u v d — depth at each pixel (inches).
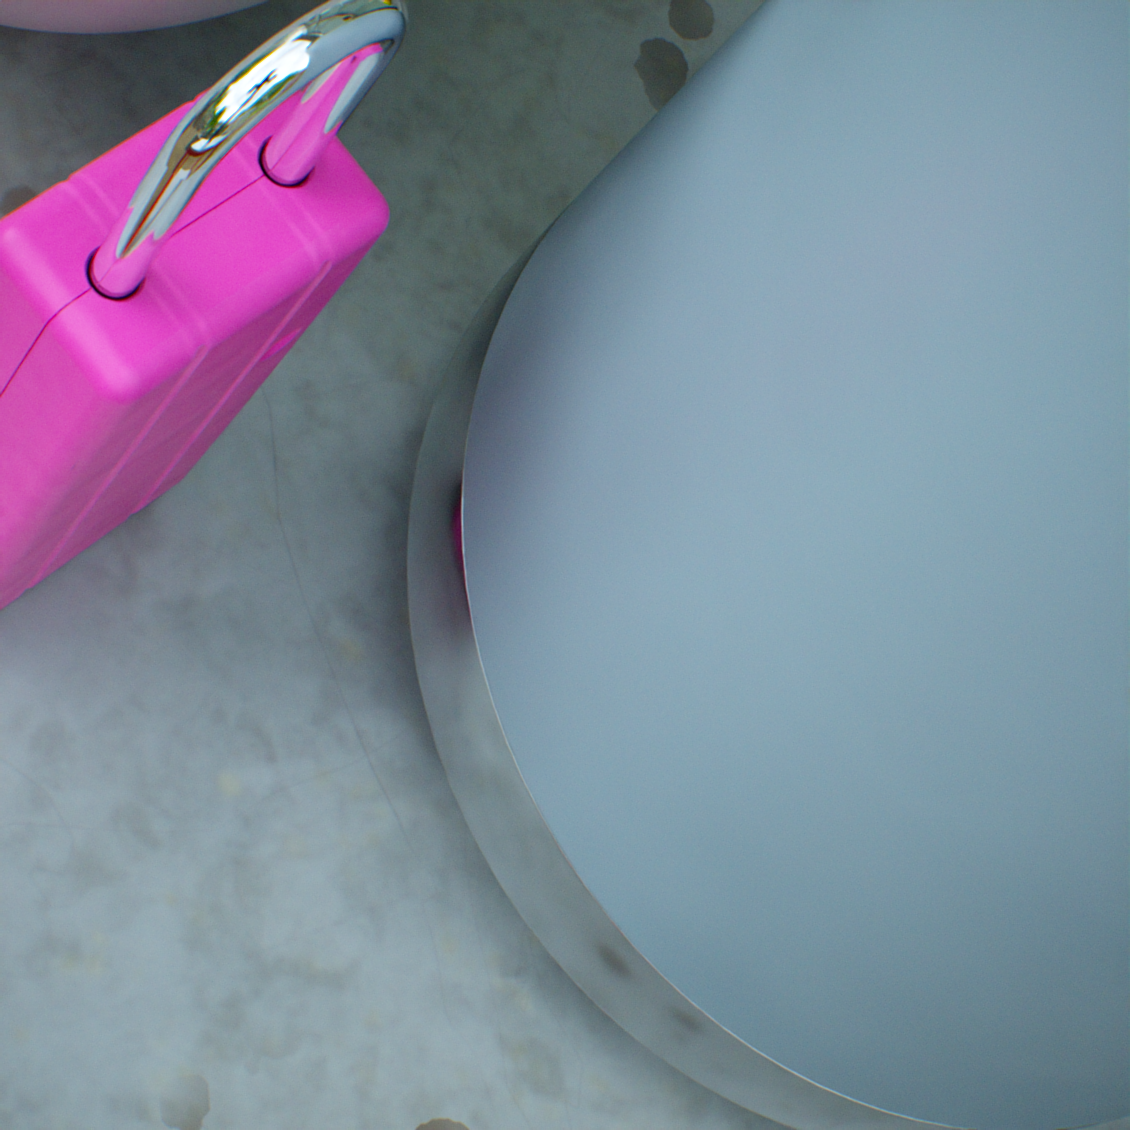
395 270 8.93
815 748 6.54
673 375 6.69
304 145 6.60
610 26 9.54
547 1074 8.31
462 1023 8.26
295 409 8.65
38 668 8.08
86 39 8.75
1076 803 6.00
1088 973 6.54
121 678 8.17
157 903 8.01
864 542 6.08
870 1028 7.29
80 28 7.90
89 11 7.63
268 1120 7.94
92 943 7.90
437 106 9.18
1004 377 5.53
